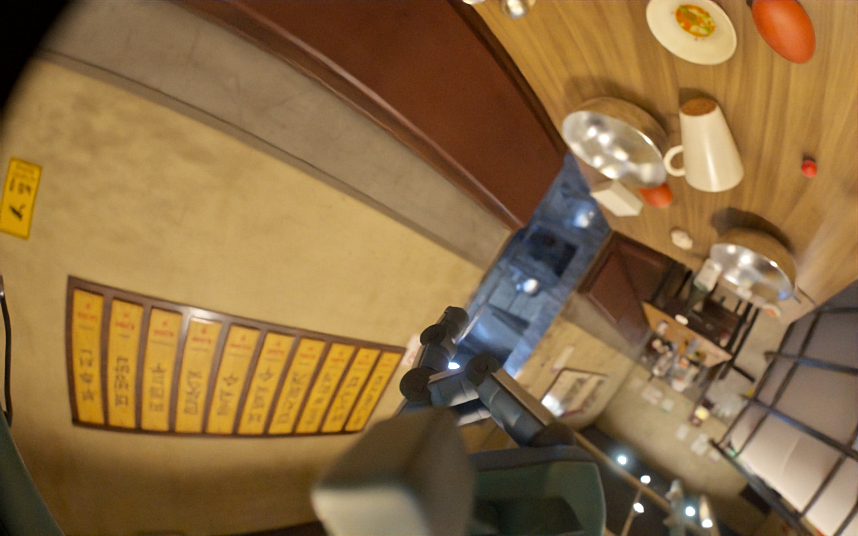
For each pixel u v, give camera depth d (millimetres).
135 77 238
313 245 820
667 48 250
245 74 438
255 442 978
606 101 404
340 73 534
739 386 5140
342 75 541
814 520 484
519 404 118
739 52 205
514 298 5912
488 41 736
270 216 685
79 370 369
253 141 546
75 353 351
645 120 389
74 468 360
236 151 533
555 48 390
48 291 248
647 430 6360
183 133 412
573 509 89
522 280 2555
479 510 66
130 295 466
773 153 307
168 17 204
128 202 380
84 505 383
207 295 648
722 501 5183
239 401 854
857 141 167
